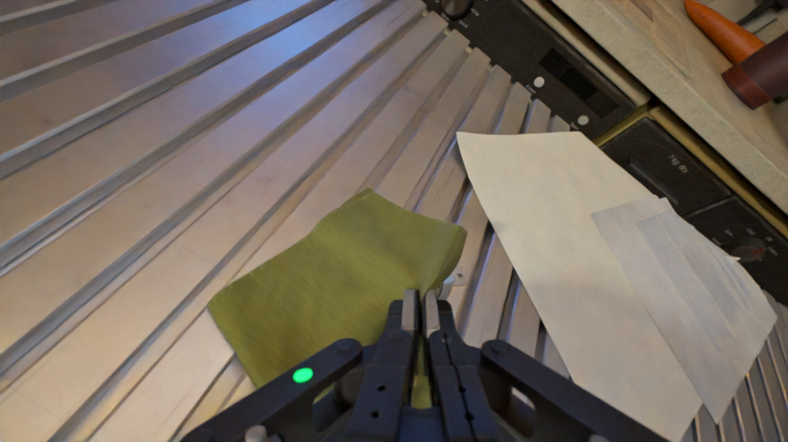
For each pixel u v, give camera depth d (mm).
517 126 363
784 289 642
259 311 155
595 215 351
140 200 163
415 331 130
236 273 169
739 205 573
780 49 528
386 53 313
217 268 166
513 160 328
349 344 118
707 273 407
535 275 268
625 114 550
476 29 556
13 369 128
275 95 230
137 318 142
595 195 372
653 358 289
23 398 118
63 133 164
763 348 391
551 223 310
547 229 303
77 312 144
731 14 883
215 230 173
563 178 356
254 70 232
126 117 178
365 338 170
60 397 122
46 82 176
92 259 144
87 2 202
